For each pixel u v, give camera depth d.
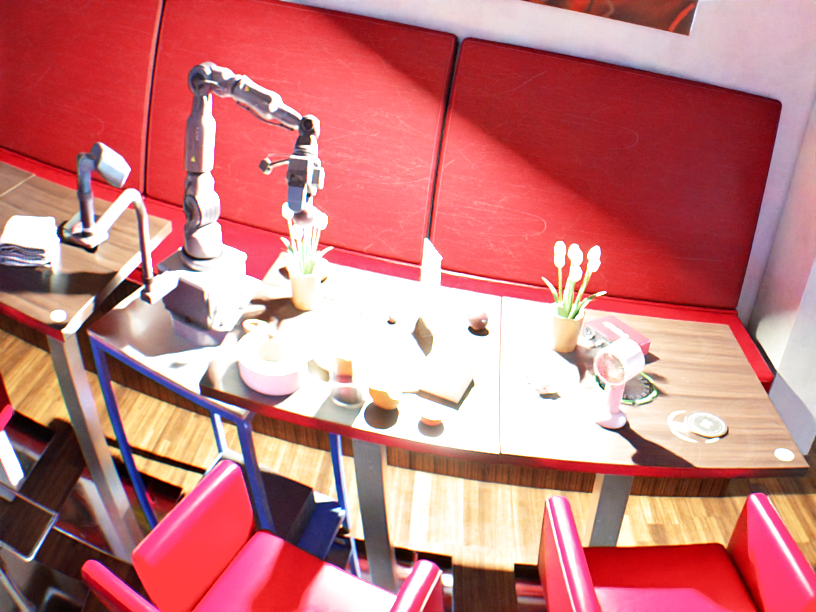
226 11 2.007
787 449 1.397
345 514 1.660
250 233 2.093
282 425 1.943
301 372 1.068
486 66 2.380
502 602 1.673
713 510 2.460
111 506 1.123
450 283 2.341
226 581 0.681
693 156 2.662
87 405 1.088
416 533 1.831
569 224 2.541
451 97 2.361
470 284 2.385
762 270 3.034
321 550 1.447
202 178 1.155
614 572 1.114
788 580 1.057
